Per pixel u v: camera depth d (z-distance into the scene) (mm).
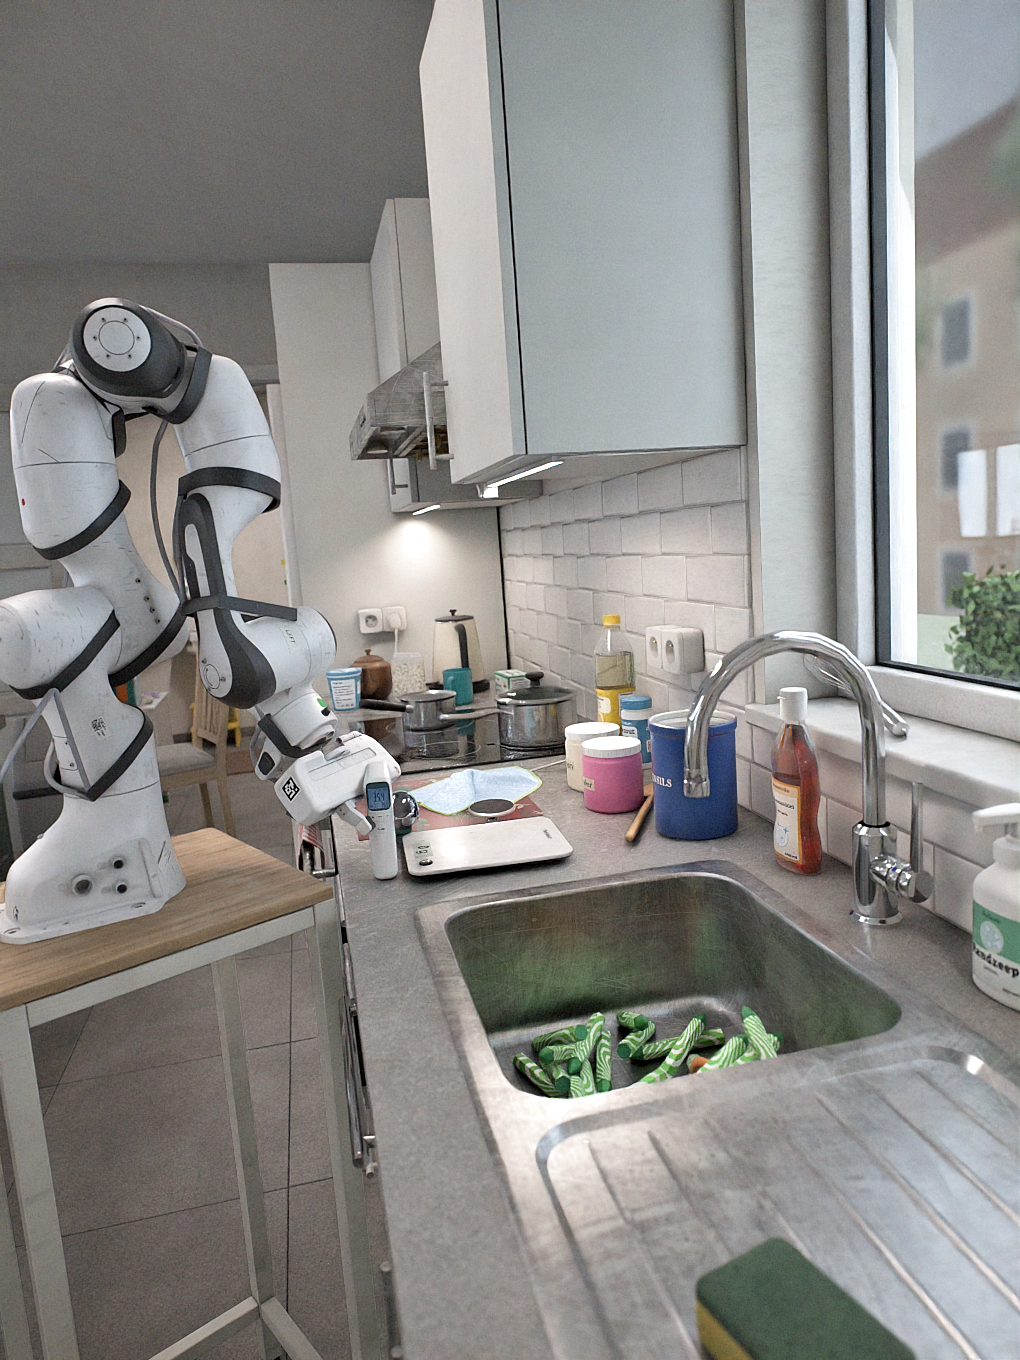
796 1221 566
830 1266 530
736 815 1279
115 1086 2373
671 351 1233
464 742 1957
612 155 1183
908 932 935
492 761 1773
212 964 1415
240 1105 1438
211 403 1068
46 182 2836
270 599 6919
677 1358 478
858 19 1156
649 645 1577
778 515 1271
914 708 1159
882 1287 513
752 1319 458
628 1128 666
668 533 1561
